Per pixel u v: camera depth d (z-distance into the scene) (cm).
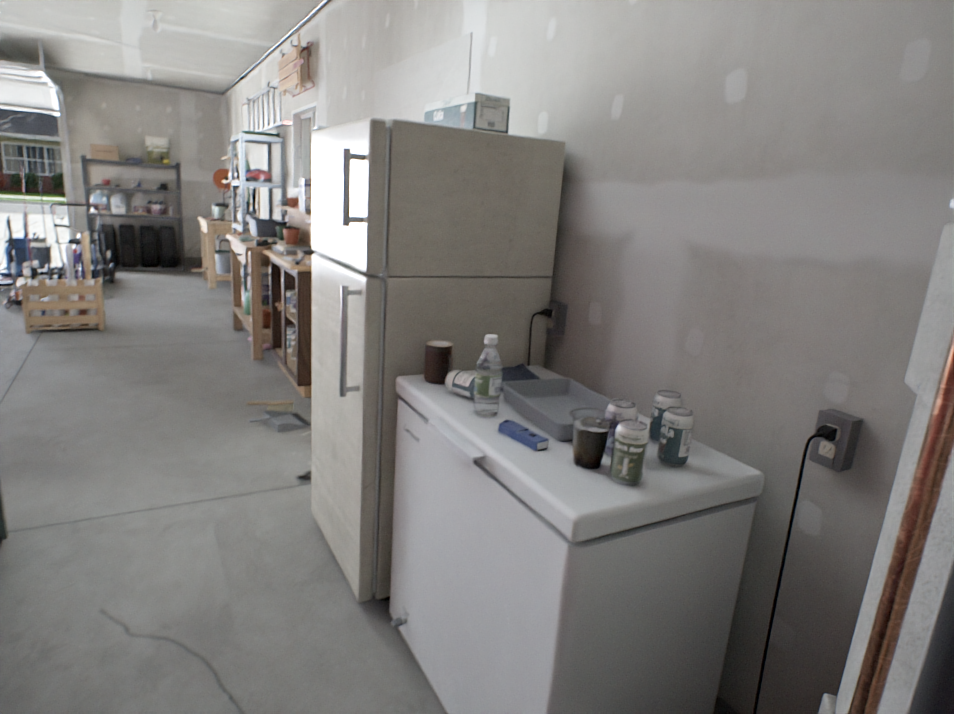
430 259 184.1
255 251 463.4
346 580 221.5
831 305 128.0
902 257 115.4
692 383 162.0
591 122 191.4
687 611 130.7
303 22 473.6
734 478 128.4
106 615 195.2
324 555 235.5
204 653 182.6
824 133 127.1
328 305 214.0
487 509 136.8
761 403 144.0
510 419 152.9
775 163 137.2
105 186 851.8
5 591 202.7
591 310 196.8
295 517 260.9
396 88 328.0
